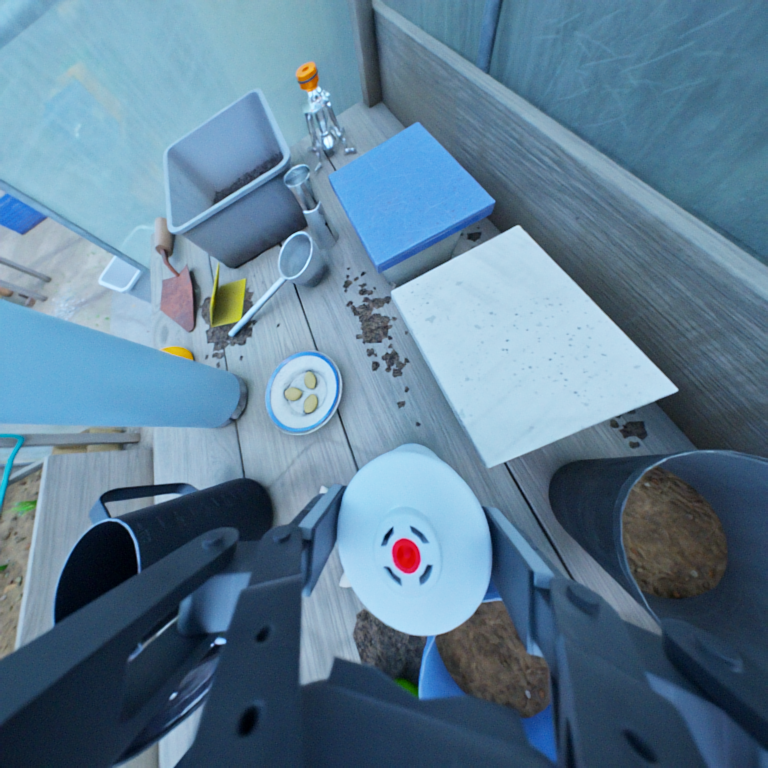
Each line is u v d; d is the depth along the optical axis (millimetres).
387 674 173
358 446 229
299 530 63
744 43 157
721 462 111
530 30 266
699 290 132
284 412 248
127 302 1808
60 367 130
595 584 160
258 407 273
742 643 101
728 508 123
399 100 339
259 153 390
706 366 144
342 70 553
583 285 197
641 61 201
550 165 179
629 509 136
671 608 118
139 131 2808
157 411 185
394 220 205
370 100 381
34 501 912
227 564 55
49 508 888
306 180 240
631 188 143
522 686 127
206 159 373
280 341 293
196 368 218
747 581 114
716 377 142
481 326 158
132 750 159
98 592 150
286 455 246
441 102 260
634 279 160
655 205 137
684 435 171
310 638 193
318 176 372
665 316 153
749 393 131
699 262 128
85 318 1895
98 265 2073
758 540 115
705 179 197
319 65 1109
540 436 131
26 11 360
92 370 143
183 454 280
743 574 116
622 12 199
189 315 344
